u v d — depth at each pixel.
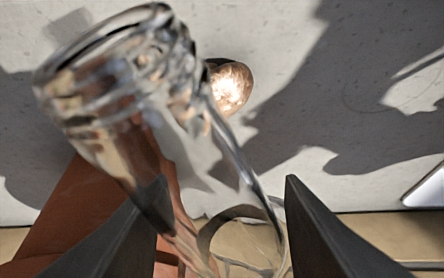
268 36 0.174
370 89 0.211
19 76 0.197
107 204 0.201
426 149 0.275
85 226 0.187
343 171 0.308
